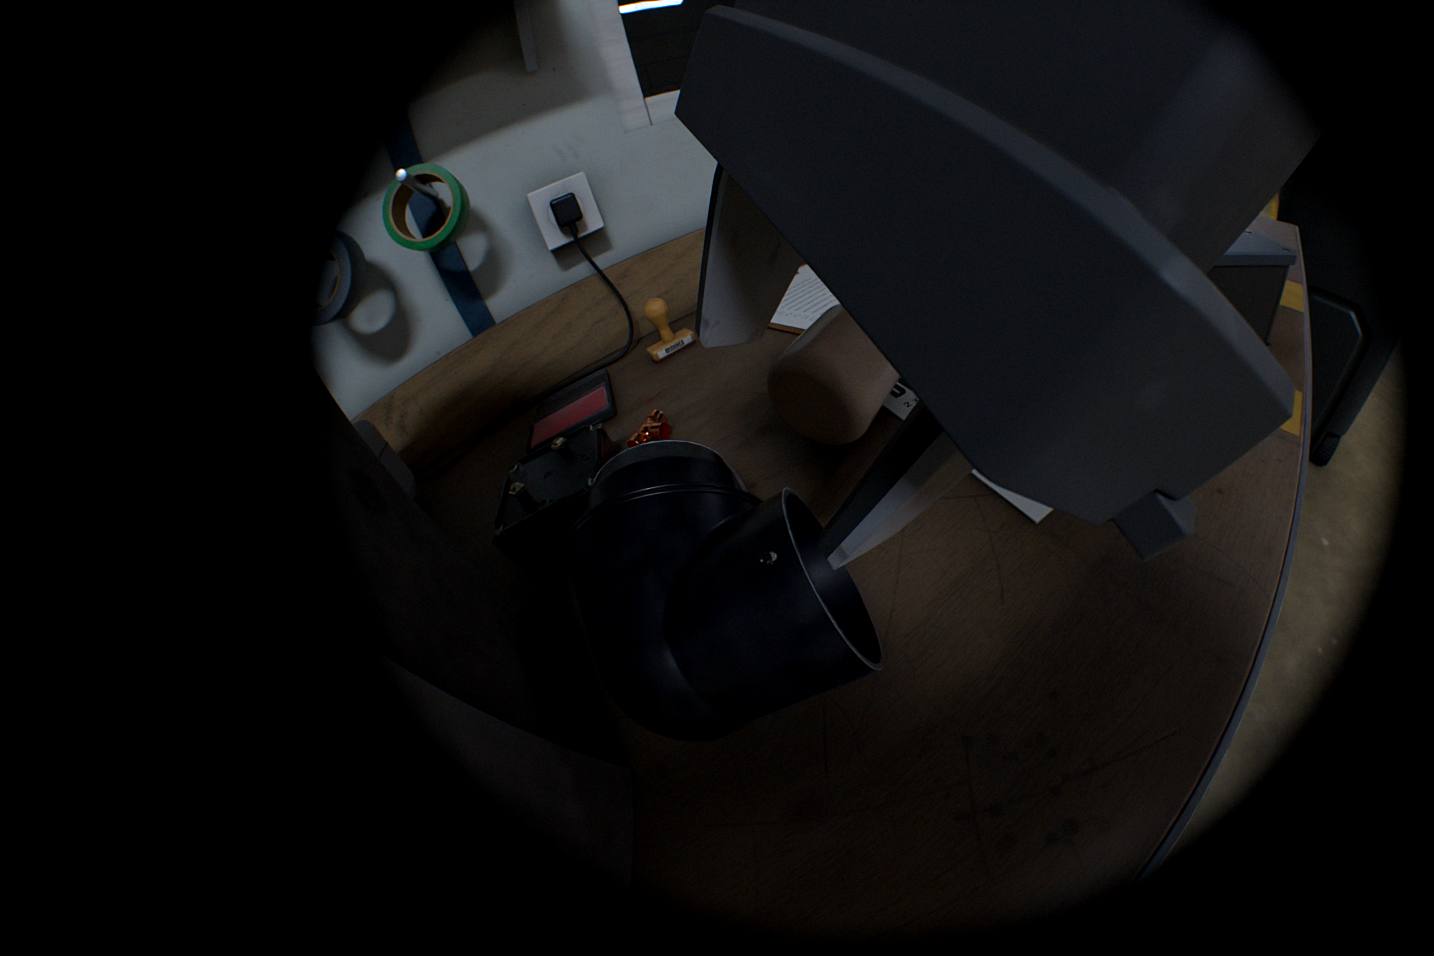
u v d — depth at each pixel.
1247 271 0.240
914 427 0.055
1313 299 0.875
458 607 0.108
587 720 0.141
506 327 0.448
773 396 0.284
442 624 0.093
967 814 0.111
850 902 0.089
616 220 0.520
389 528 0.091
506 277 0.447
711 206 0.086
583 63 0.388
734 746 0.145
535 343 0.483
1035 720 0.135
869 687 0.162
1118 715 0.126
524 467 0.264
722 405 0.377
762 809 0.122
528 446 0.366
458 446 0.440
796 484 0.276
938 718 0.145
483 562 0.256
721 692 0.114
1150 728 0.117
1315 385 0.954
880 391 0.276
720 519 0.154
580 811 0.094
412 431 0.391
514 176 0.401
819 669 0.117
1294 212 0.825
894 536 0.228
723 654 0.114
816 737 0.146
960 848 0.100
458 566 0.128
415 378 0.378
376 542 0.080
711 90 0.055
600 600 0.125
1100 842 0.088
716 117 0.055
